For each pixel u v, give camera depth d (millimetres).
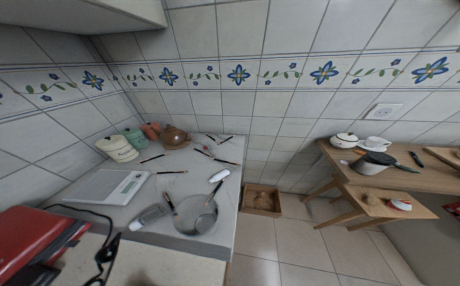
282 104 563
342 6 333
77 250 302
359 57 404
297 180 1045
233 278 778
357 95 489
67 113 446
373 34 363
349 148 595
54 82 408
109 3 244
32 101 371
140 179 460
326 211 1093
